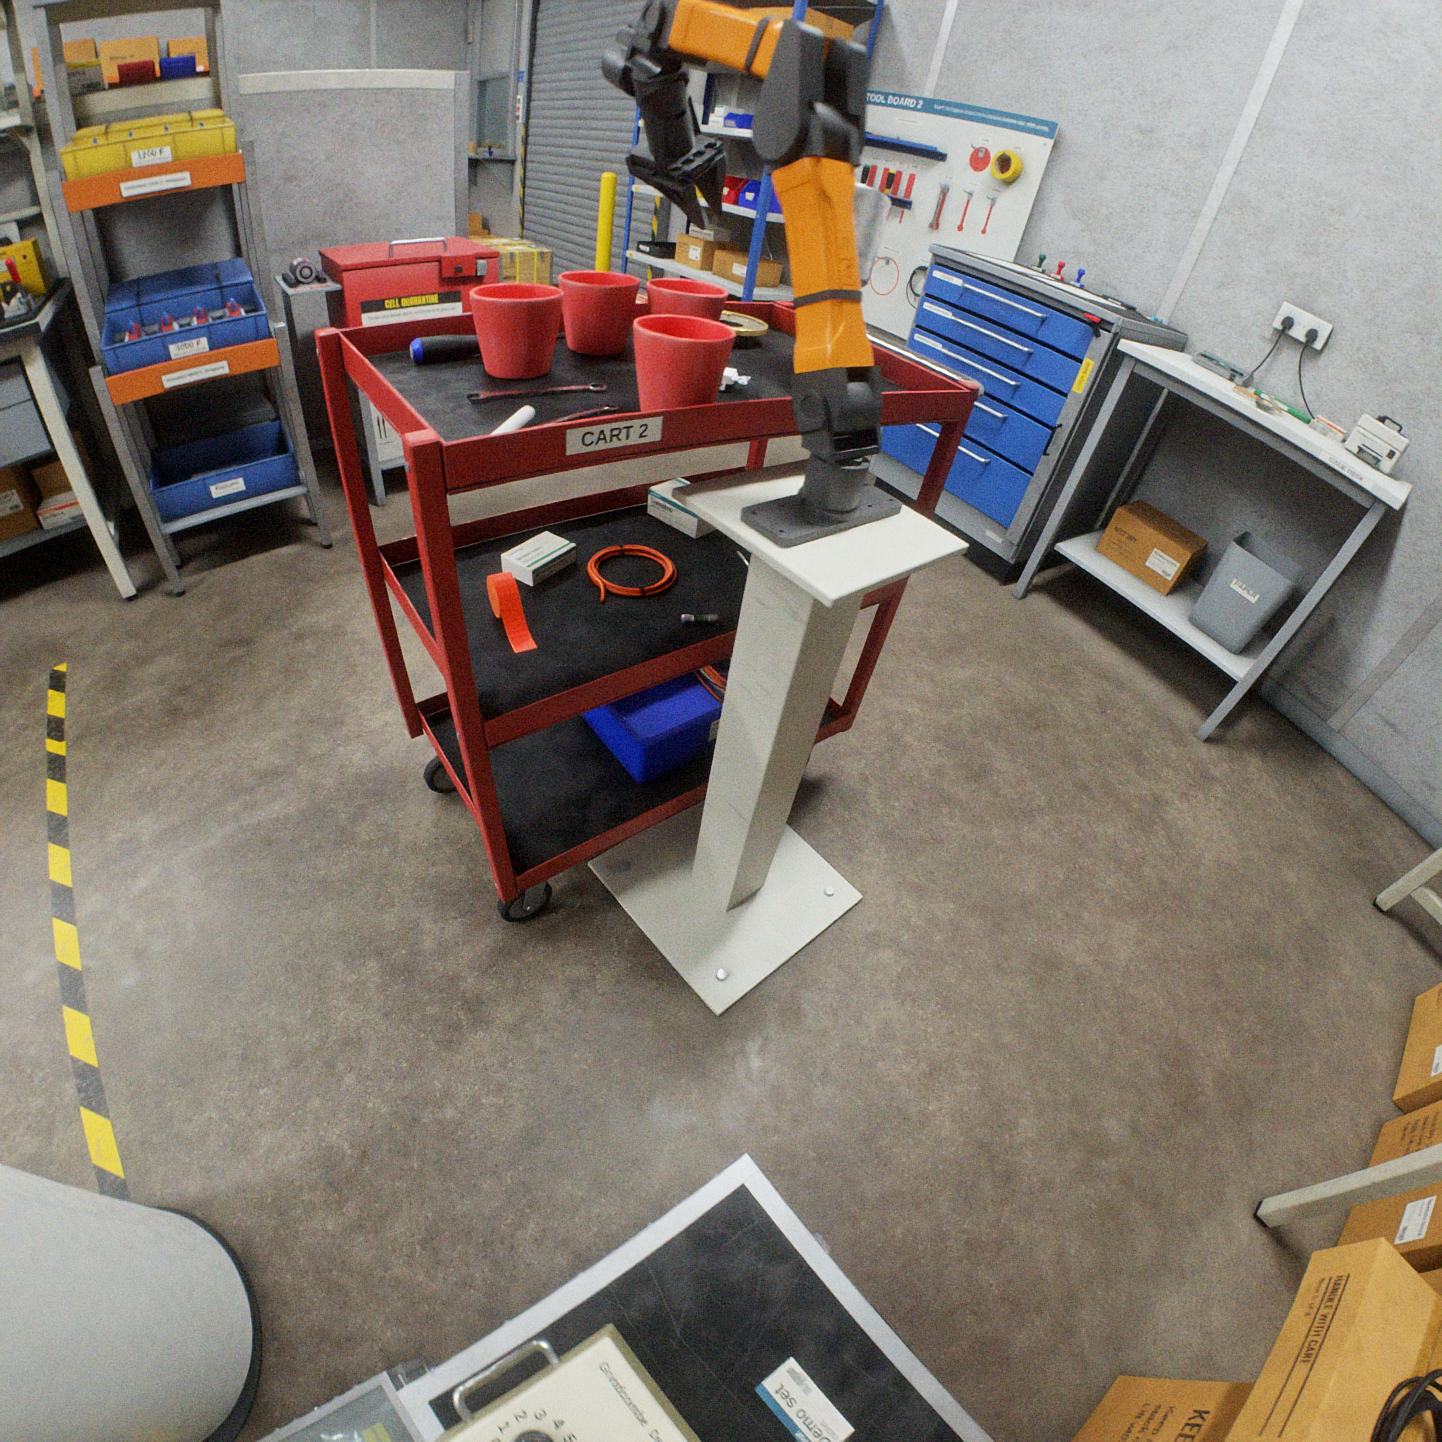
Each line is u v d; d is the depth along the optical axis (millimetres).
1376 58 977
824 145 469
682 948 1140
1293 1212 876
